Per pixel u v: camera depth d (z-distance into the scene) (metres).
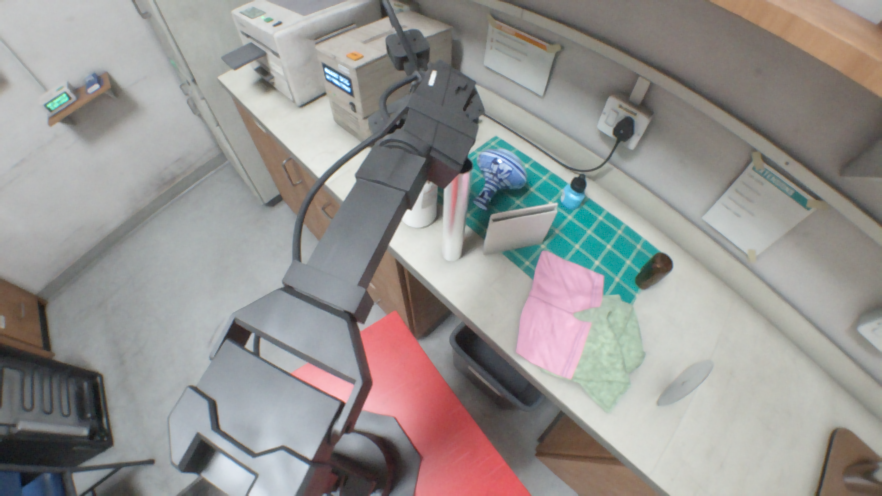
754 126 0.444
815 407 0.485
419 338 1.503
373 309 1.574
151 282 1.620
